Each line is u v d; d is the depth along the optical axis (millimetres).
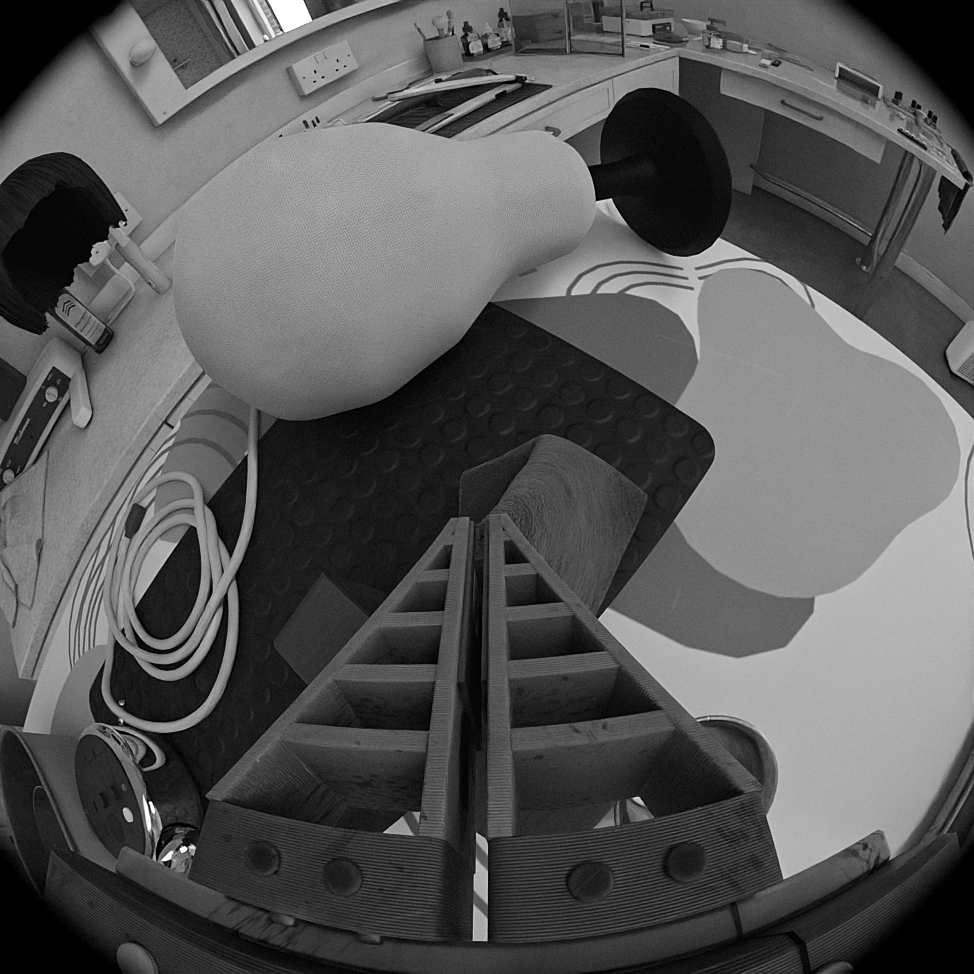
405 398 279
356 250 151
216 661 239
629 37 683
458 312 203
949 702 128
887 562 176
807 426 218
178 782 187
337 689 55
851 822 125
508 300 299
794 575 192
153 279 479
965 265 738
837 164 958
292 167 131
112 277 537
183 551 277
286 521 265
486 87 561
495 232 190
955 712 122
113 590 279
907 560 172
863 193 964
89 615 287
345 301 160
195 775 210
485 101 507
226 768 210
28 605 353
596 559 173
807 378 229
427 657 68
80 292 500
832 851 121
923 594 161
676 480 222
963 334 751
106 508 401
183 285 144
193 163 531
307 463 278
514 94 521
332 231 143
